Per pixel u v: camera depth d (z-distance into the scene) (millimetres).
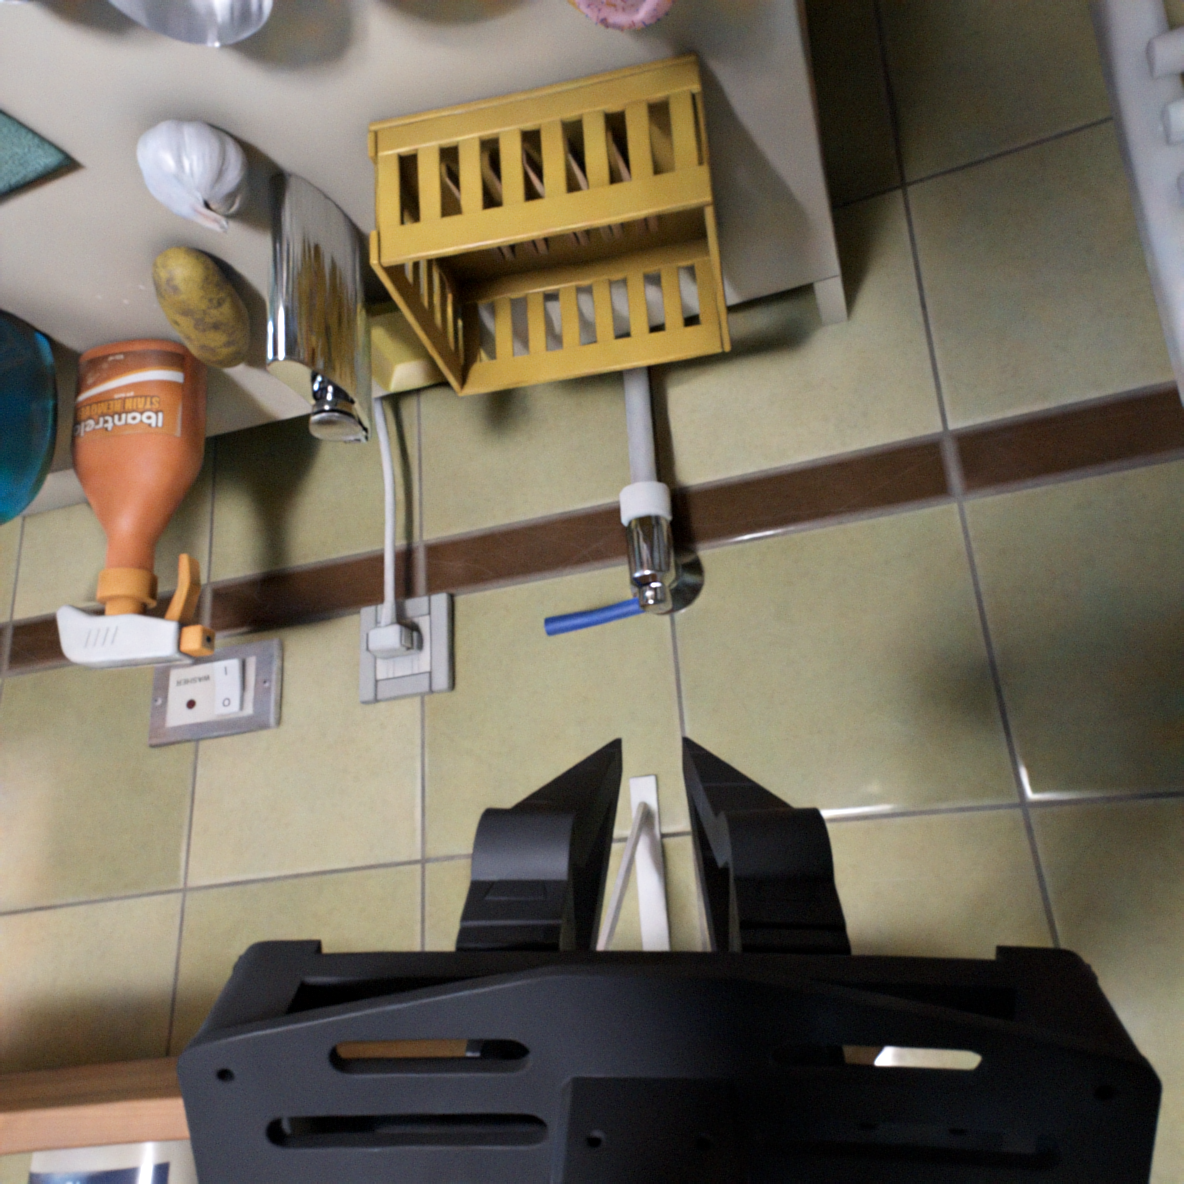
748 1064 159
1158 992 552
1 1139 505
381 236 501
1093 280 672
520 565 757
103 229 592
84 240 601
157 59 490
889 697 638
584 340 717
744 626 684
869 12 790
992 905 588
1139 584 610
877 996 155
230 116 520
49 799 842
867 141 759
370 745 757
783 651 670
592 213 481
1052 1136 160
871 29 785
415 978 175
